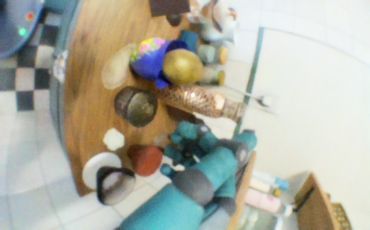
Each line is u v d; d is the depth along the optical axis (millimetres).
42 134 424
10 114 389
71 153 232
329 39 321
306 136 429
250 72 534
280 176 489
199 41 524
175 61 221
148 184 414
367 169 227
